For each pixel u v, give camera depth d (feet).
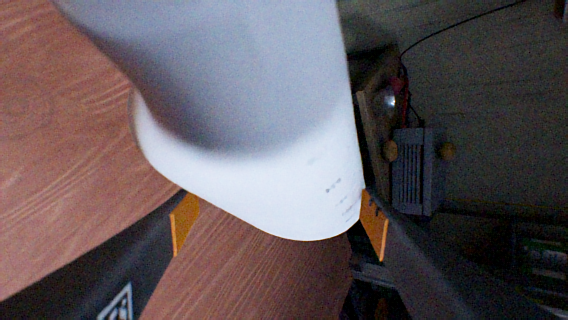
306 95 0.166
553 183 3.498
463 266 0.261
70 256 0.992
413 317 0.287
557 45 2.770
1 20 0.836
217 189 0.254
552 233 3.862
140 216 1.178
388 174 3.128
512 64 3.021
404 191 3.048
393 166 3.087
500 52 3.013
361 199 0.462
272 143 0.185
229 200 0.294
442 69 3.371
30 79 0.891
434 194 3.038
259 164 0.203
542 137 3.274
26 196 0.894
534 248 3.694
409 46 3.403
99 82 1.041
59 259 0.967
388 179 3.134
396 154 2.848
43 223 0.930
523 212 3.890
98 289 0.224
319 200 0.337
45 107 0.922
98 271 0.240
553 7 2.637
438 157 3.139
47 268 0.943
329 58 0.167
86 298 0.213
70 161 0.981
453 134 3.743
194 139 0.181
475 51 3.114
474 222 4.353
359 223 4.921
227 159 0.195
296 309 2.127
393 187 3.110
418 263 0.280
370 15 3.417
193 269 1.393
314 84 0.165
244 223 1.659
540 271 3.414
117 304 0.240
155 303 1.245
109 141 1.074
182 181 0.272
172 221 0.358
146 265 0.294
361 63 3.802
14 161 0.869
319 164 0.249
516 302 0.219
